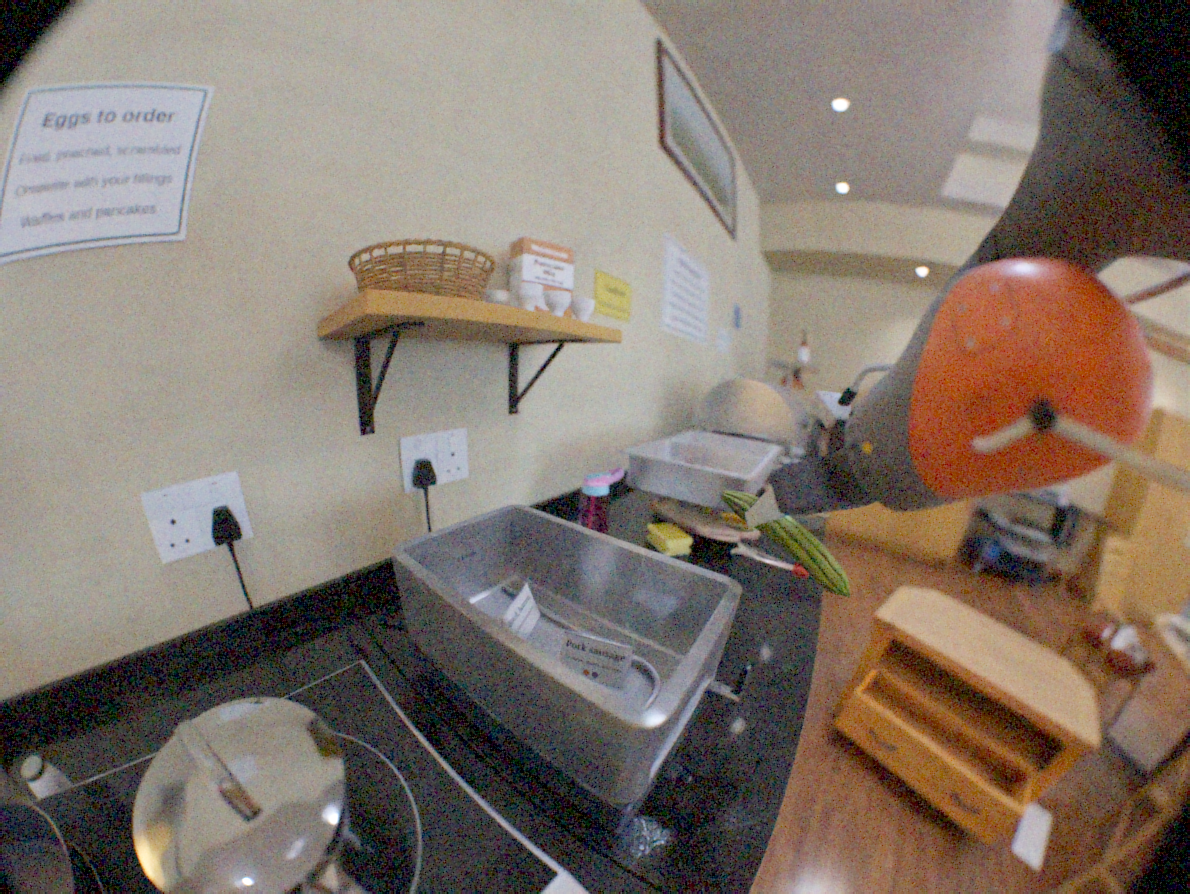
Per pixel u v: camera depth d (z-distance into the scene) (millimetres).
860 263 2312
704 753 340
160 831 67
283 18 172
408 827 190
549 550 511
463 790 230
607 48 696
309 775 146
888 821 644
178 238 243
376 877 145
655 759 221
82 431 204
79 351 179
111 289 194
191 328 304
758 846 221
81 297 161
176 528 331
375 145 408
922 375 140
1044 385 71
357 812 162
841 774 885
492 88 513
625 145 908
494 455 828
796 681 431
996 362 90
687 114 1164
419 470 641
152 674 286
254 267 348
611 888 200
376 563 630
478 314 425
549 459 990
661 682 365
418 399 640
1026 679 531
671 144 1110
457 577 474
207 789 104
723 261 1848
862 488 230
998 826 339
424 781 232
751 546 784
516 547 556
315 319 449
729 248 1911
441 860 169
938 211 1527
